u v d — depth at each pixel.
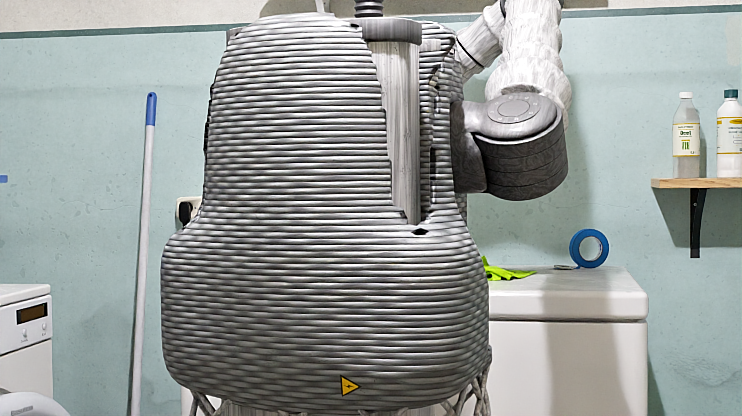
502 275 2.234
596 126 2.647
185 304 1.273
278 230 1.198
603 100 2.641
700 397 2.632
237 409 1.323
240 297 1.225
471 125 1.403
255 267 1.211
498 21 1.867
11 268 2.953
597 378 2.028
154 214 2.869
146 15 2.848
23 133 2.928
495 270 2.243
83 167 2.900
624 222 2.645
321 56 1.196
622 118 2.635
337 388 1.198
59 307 2.932
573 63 2.650
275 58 1.209
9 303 2.101
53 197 2.920
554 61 1.583
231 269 1.228
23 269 2.946
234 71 1.241
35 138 2.922
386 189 1.200
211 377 1.263
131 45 2.859
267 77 1.210
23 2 2.910
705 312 2.620
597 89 2.642
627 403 2.020
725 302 2.610
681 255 2.624
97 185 2.895
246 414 1.315
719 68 2.588
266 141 1.204
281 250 1.196
